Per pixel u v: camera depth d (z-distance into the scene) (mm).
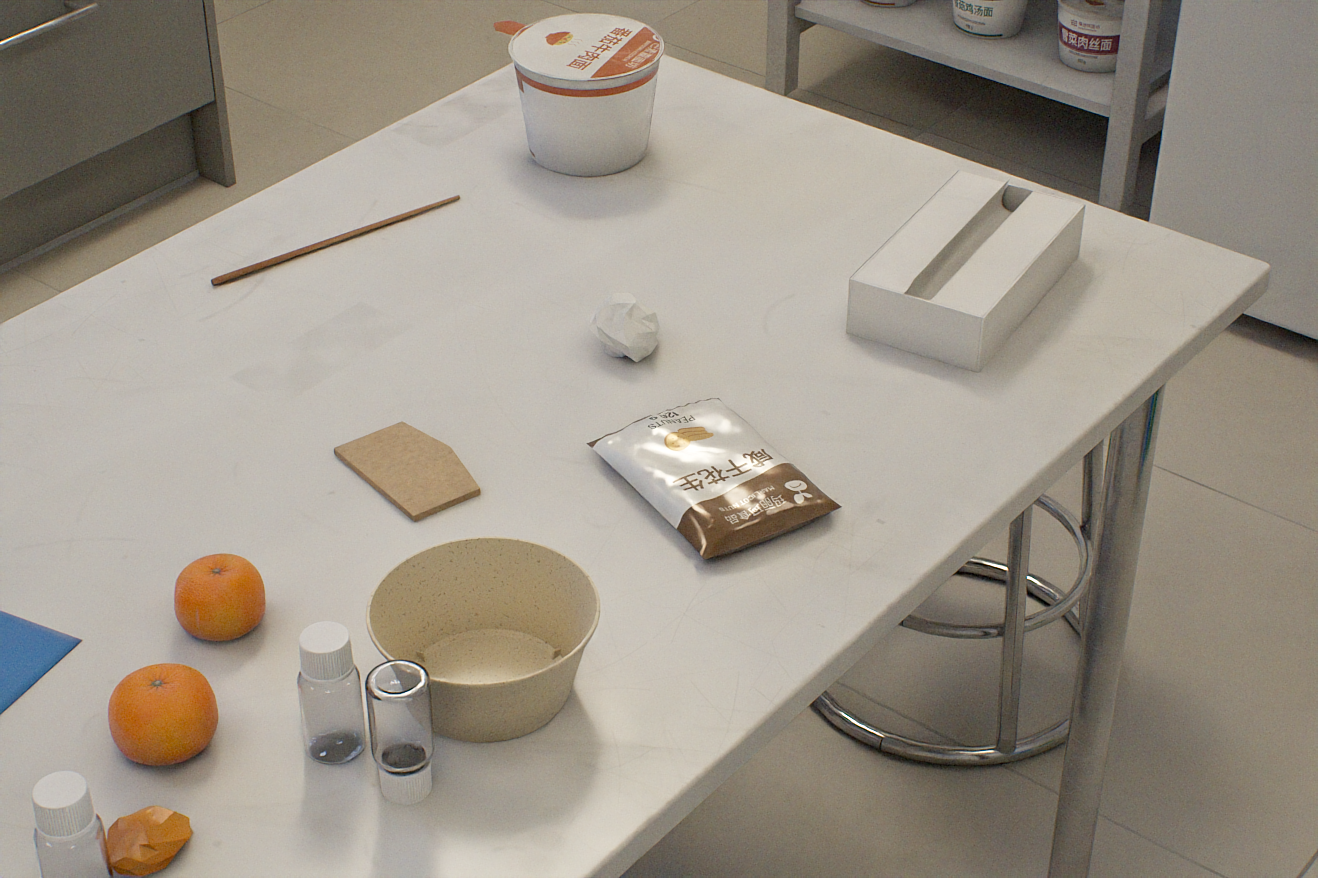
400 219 1909
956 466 1619
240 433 1650
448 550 1436
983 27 3468
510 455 1628
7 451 1630
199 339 1755
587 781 1351
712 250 1872
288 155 3558
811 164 1997
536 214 1921
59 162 3183
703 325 1775
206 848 1304
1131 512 1965
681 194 1951
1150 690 2518
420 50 3877
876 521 1565
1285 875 2287
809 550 1537
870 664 2552
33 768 1359
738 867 2292
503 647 1448
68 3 3083
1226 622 2616
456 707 1349
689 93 2113
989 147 3589
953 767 2414
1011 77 3380
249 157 3552
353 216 1917
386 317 1783
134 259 1856
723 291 1818
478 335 1762
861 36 3525
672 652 1449
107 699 1410
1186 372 3052
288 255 1852
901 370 1723
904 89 3760
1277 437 2926
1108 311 1795
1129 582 2016
